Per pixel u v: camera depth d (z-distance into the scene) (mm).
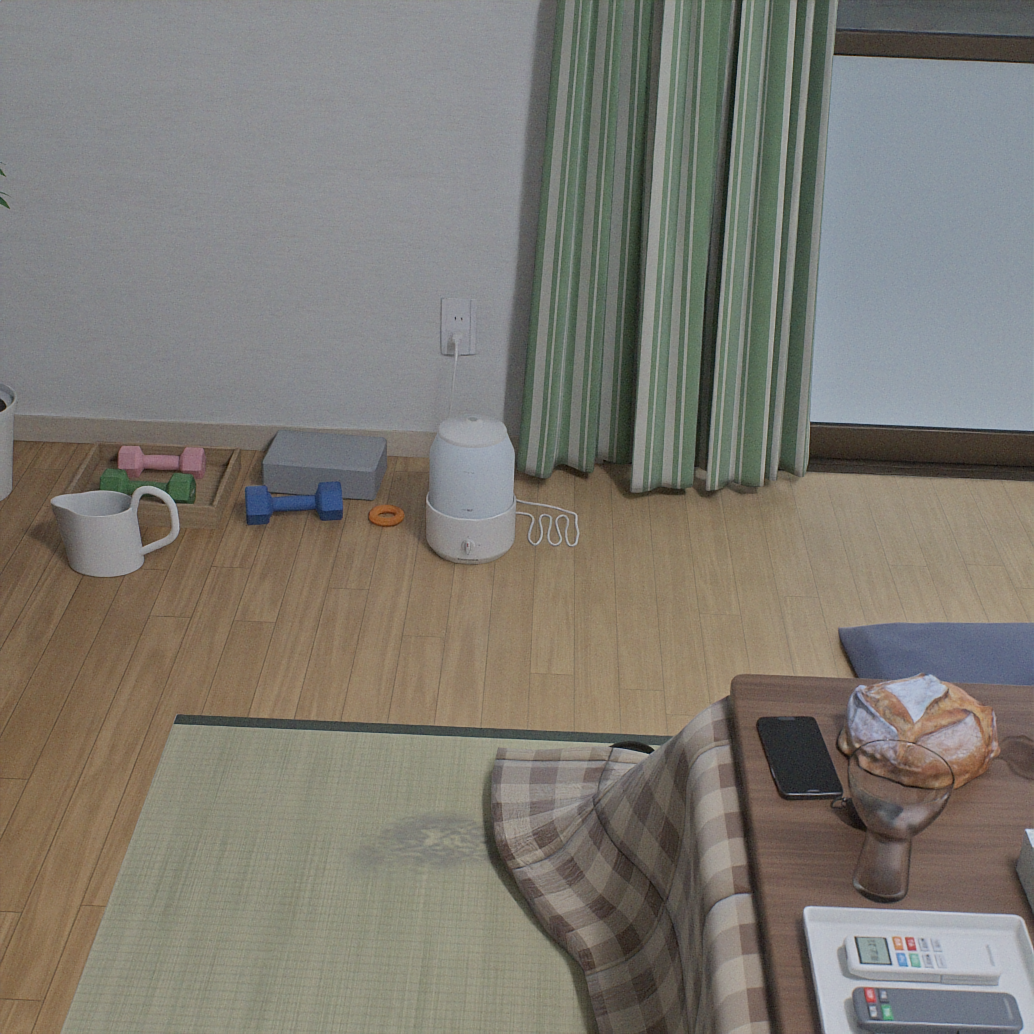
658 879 2058
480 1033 2039
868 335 3345
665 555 3101
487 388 3354
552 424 3234
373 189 3156
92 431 3421
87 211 3194
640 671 2755
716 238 3085
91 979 2097
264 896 2243
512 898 2256
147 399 3390
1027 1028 1518
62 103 3091
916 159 3164
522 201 3158
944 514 3282
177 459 3280
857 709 1882
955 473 3436
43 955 2131
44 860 2293
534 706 2657
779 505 3293
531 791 2399
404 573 3012
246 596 2924
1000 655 2717
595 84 2948
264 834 2357
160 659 2741
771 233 3022
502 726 2606
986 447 3449
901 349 3358
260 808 2408
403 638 2821
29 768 2473
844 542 3168
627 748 2545
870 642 2763
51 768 2475
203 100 3081
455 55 3026
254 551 3065
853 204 3211
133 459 3263
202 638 2801
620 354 3235
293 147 3120
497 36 3006
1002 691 2006
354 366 3339
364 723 2601
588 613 2911
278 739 2557
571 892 2197
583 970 2126
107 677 2690
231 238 3213
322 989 2095
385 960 2144
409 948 2165
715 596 2976
